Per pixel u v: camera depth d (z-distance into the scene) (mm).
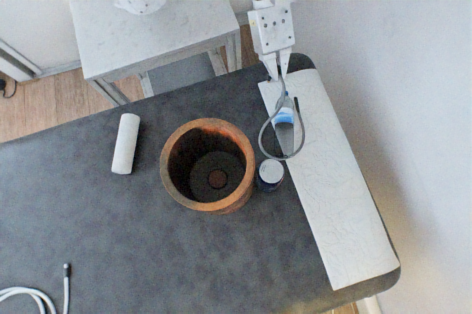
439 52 527
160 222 690
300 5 1152
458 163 548
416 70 597
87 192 718
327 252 649
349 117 971
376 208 692
